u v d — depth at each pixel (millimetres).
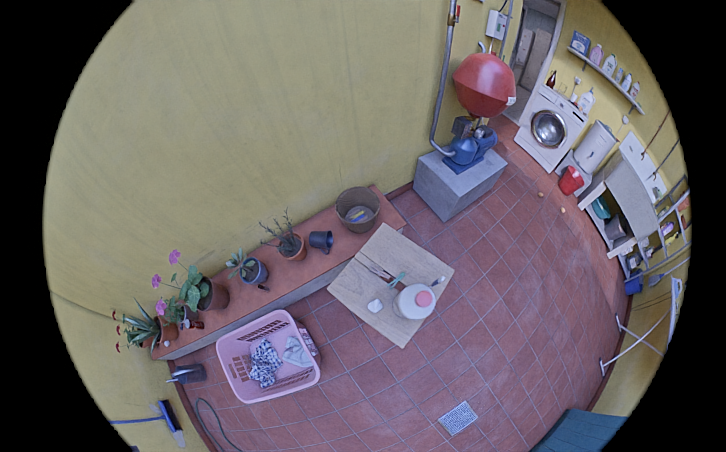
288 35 274
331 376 779
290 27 256
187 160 363
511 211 1184
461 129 710
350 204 928
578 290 789
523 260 995
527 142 1451
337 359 827
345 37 348
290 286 790
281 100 429
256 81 338
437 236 1132
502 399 577
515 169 1395
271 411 636
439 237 1128
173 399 393
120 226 249
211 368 731
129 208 263
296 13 226
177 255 471
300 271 823
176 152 318
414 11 315
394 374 772
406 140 881
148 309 553
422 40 433
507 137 1647
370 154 834
